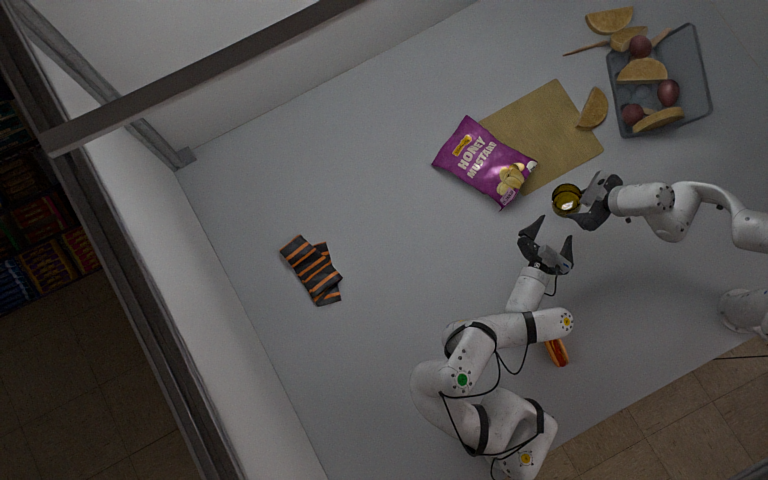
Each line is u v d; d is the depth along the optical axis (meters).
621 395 1.838
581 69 2.040
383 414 1.830
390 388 1.845
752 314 1.751
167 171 1.886
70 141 0.978
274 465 1.292
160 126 1.794
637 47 1.946
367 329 1.879
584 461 2.546
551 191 1.961
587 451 2.553
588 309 1.888
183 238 1.587
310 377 1.853
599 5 2.083
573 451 2.554
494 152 1.904
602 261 1.916
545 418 1.519
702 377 2.609
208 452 0.905
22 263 2.413
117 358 2.638
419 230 1.939
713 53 2.046
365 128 2.007
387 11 1.856
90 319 2.671
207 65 1.002
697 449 2.555
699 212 1.944
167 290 1.196
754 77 2.028
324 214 1.951
